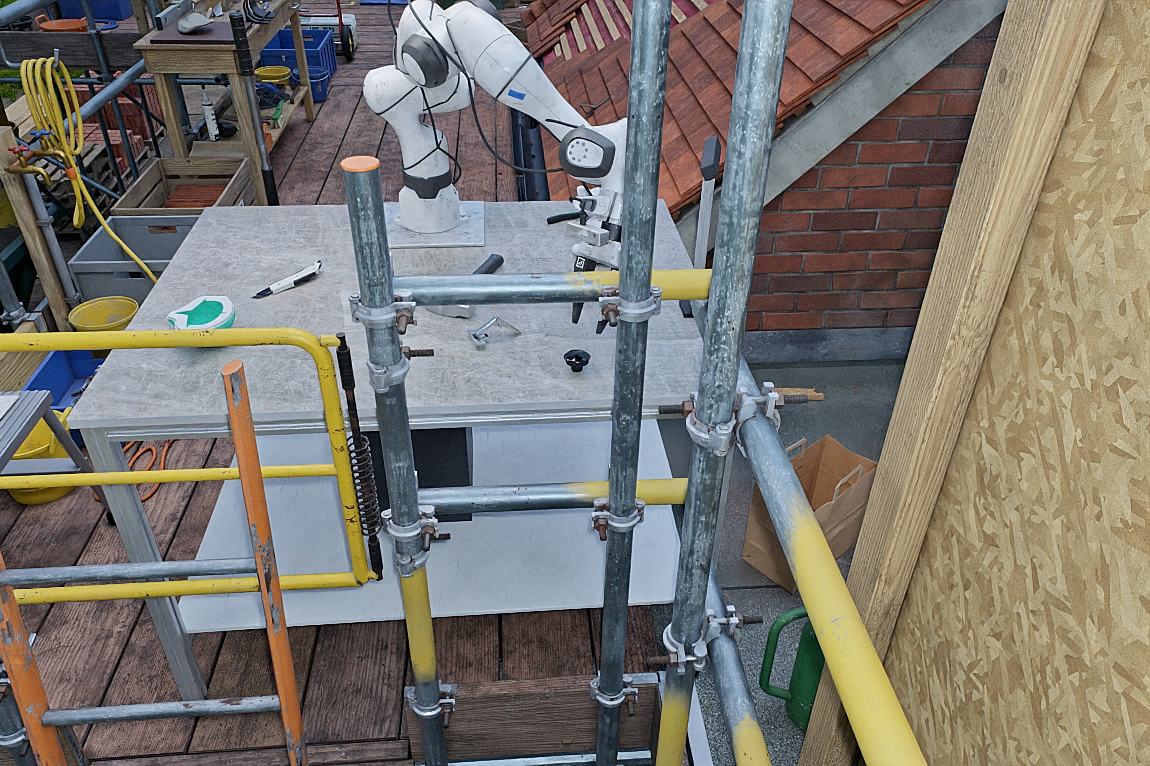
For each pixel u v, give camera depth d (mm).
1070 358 813
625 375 1365
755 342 3119
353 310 1282
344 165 1152
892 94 2633
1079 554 810
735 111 915
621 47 4302
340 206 2343
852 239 2922
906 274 3015
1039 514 868
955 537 1033
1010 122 814
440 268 2051
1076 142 797
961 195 903
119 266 3307
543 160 4395
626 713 1936
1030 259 869
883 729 762
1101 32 762
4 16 2986
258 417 1575
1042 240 849
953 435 1012
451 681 2109
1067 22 758
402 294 1292
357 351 1743
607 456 2460
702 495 1201
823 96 2611
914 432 1023
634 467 1478
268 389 1629
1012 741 932
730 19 3383
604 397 1624
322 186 4711
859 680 805
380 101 2002
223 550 2138
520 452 2469
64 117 7888
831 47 2618
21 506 2599
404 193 2175
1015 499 908
